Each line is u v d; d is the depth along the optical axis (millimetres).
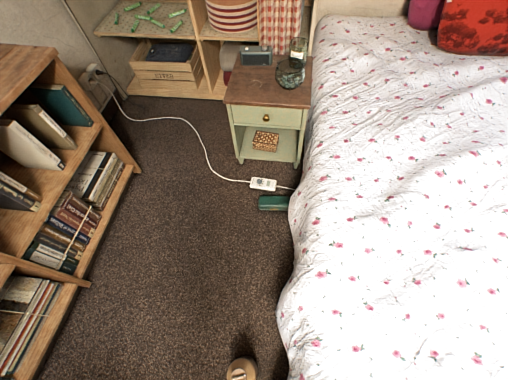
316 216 884
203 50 1507
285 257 1196
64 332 1066
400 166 949
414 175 880
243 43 1621
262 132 1407
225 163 1487
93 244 1170
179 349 1020
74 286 1077
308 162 1106
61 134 985
